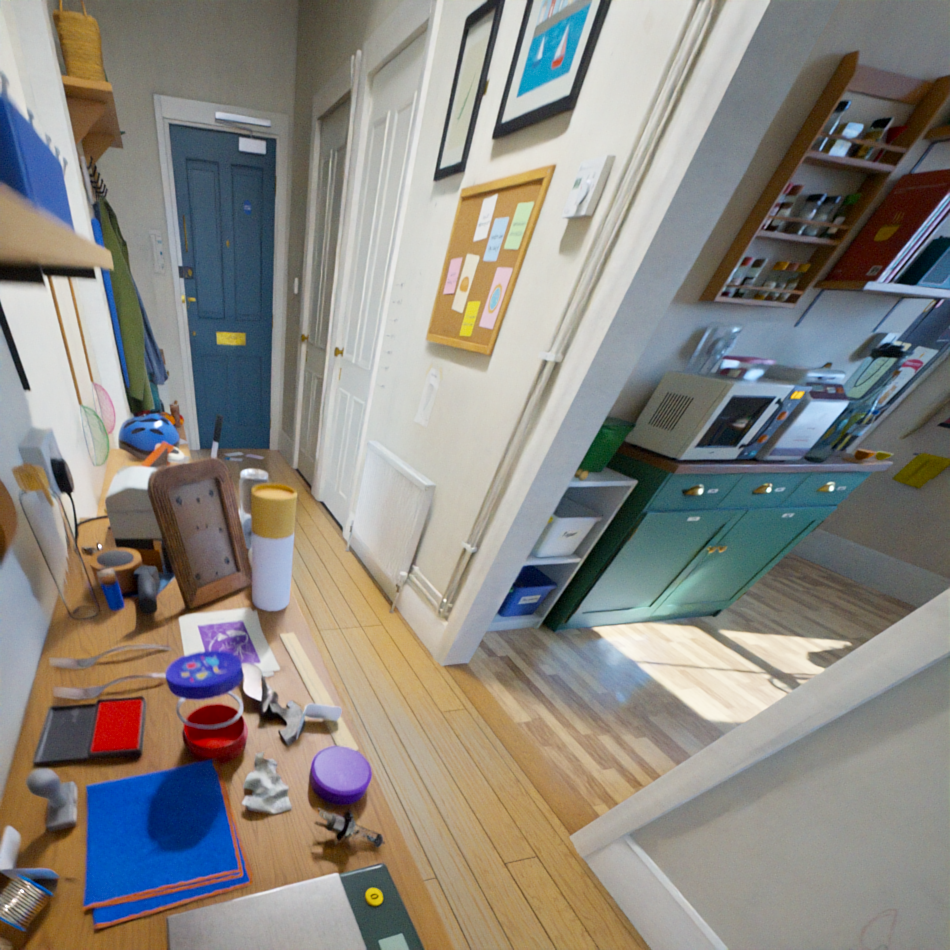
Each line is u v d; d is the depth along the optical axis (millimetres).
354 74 2125
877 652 745
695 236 1004
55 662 616
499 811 1536
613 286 1080
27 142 287
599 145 1084
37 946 371
